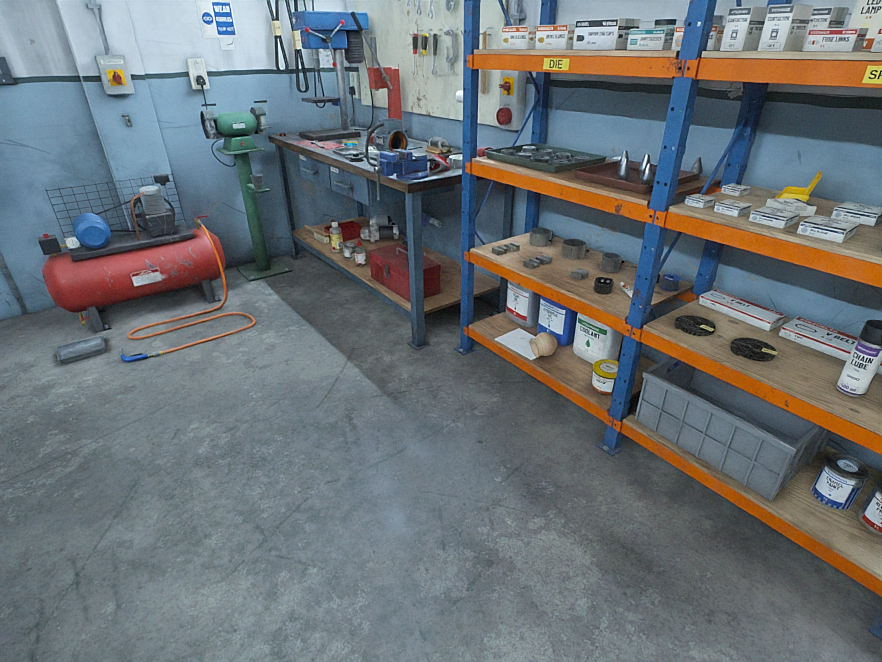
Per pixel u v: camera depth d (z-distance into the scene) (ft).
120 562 5.150
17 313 9.842
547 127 7.726
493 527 5.497
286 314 9.859
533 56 5.671
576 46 5.596
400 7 9.511
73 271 8.762
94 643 4.454
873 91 4.627
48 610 4.716
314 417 7.134
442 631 4.528
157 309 10.076
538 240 7.678
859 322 5.255
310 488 5.994
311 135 10.337
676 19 5.421
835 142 4.962
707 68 4.277
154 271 9.411
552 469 6.240
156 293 9.849
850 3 4.572
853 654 4.340
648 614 4.653
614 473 6.176
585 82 6.970
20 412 7.267
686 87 4.446
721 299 5.851
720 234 4.608
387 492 5.934
